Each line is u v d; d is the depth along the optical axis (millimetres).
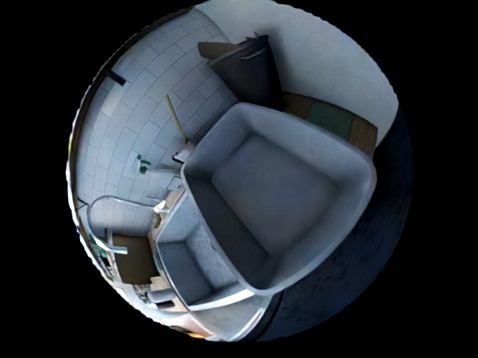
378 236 58
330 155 163
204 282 478
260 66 205
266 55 184
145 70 191
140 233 545
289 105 379
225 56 169
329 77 208
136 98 235
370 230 90
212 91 414
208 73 349
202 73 335
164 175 409
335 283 71
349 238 143
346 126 221
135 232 500
